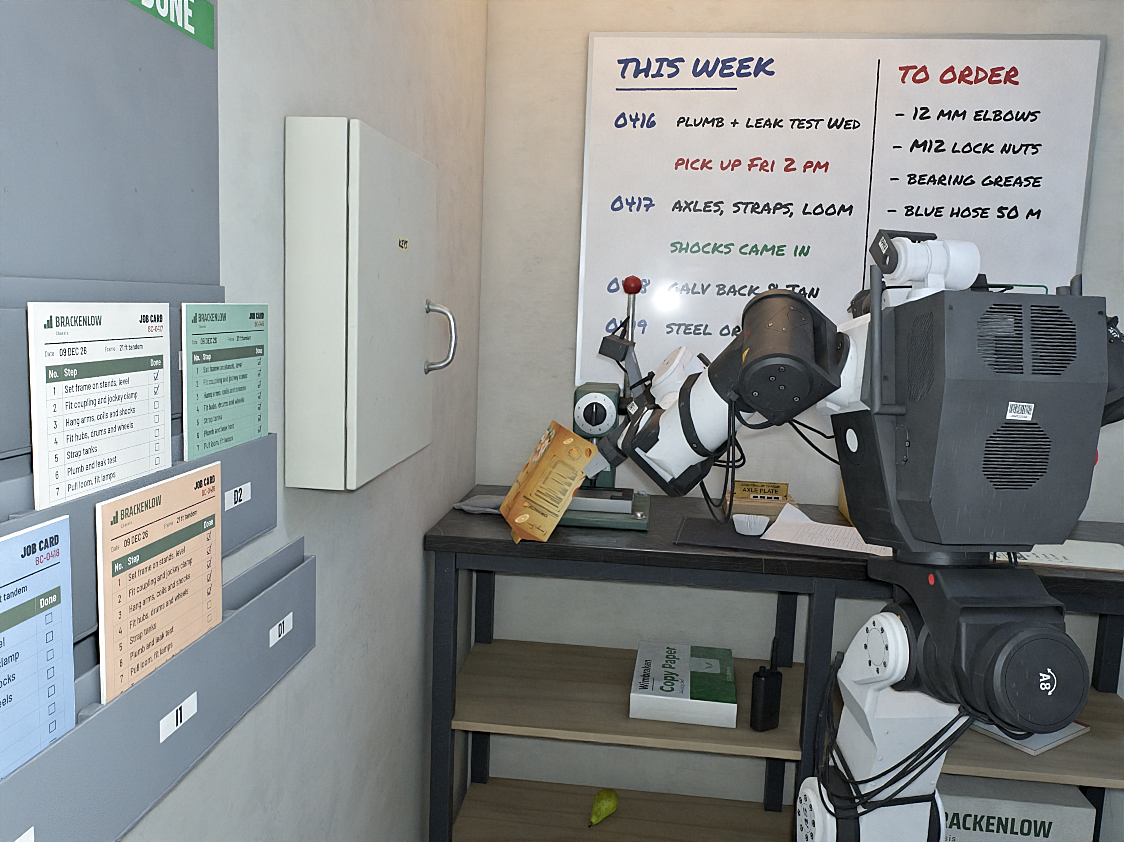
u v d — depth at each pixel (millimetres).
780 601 2129
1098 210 2003
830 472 2137
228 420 806
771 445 2145
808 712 1724
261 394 870
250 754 1024
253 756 1032
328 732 1276
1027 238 2014
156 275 773
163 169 776
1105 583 1609
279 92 1010
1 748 483
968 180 2013
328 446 1064
